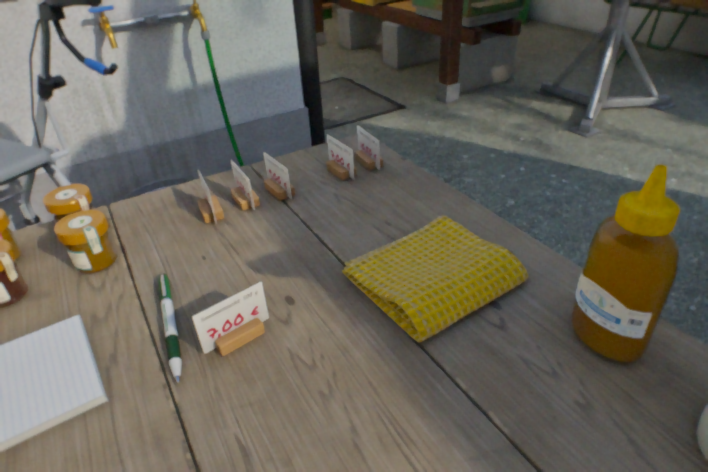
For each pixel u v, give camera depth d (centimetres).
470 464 31.6
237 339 40.3
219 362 39.7
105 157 165.0
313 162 67.8
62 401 36.4
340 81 330.6
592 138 239.7
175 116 170.0
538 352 38.7
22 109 147.3
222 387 37.6
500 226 53.0
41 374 38.6
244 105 180.2
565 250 169.8
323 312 43.7
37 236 56.3
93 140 160.8
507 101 285.1
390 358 39.0
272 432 34.3
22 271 51.0
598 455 31.6
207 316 38.7
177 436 34.4
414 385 36.8
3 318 45.3
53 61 145.4
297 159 68.8
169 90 165.1
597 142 235.8
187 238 54.3
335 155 64.5
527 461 31.7
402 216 55.6
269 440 33.8
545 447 32.3
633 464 31.0
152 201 61.4
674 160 217.4
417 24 316.3
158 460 33.0
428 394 36.1
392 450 32.7
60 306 46.3
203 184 56.8
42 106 110.4
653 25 346.5
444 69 280.0
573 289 44.4
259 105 183.0
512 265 44.9
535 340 39.7
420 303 40.5
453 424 34.0
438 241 49.0
